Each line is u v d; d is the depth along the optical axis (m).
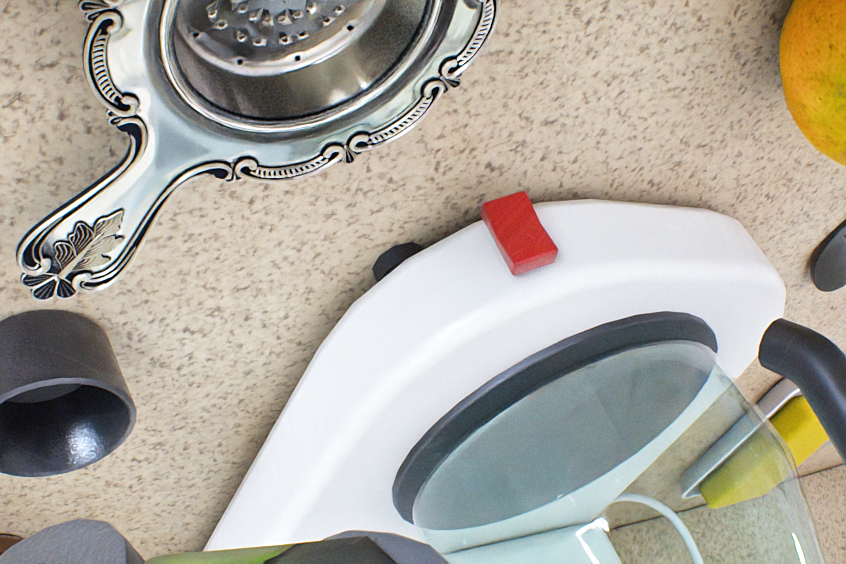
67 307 0.249
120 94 0.183
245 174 0.215
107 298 0.254
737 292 0.318
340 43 0.216
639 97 0.280
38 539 0.053
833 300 0.479
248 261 0.266
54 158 0.210
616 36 0.255
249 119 0.204
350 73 0.214
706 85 0.289
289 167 0.219
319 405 0.296
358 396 0.279
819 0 0.242
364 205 0.268
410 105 0.220
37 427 0.265
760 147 0.330
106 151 0.215
